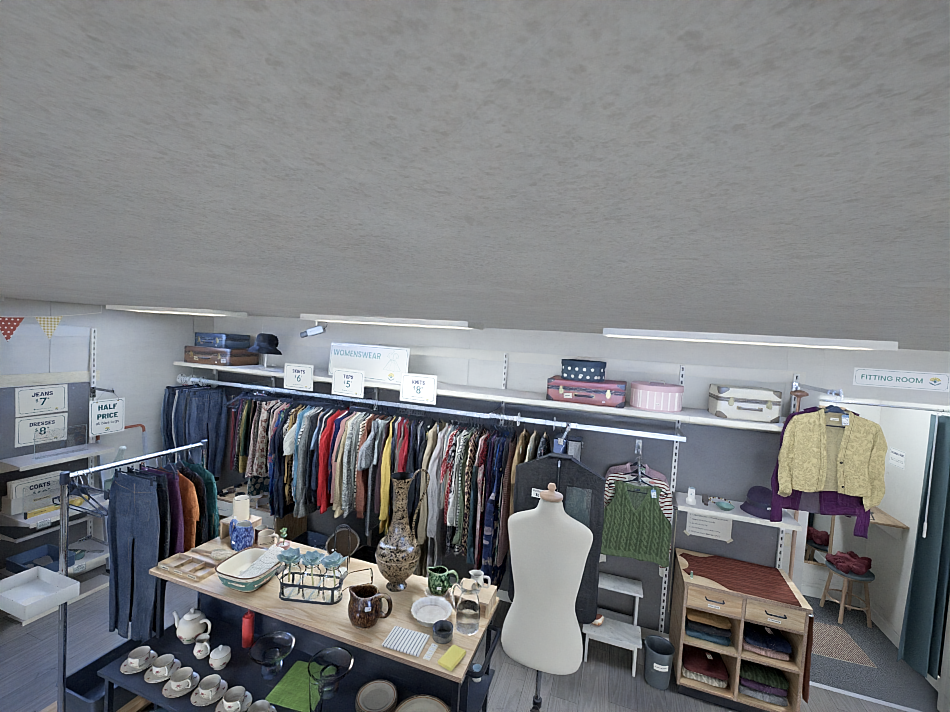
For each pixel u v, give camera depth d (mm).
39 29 128
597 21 112
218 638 2214
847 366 2823
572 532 1725
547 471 2674
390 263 526
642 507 2997
